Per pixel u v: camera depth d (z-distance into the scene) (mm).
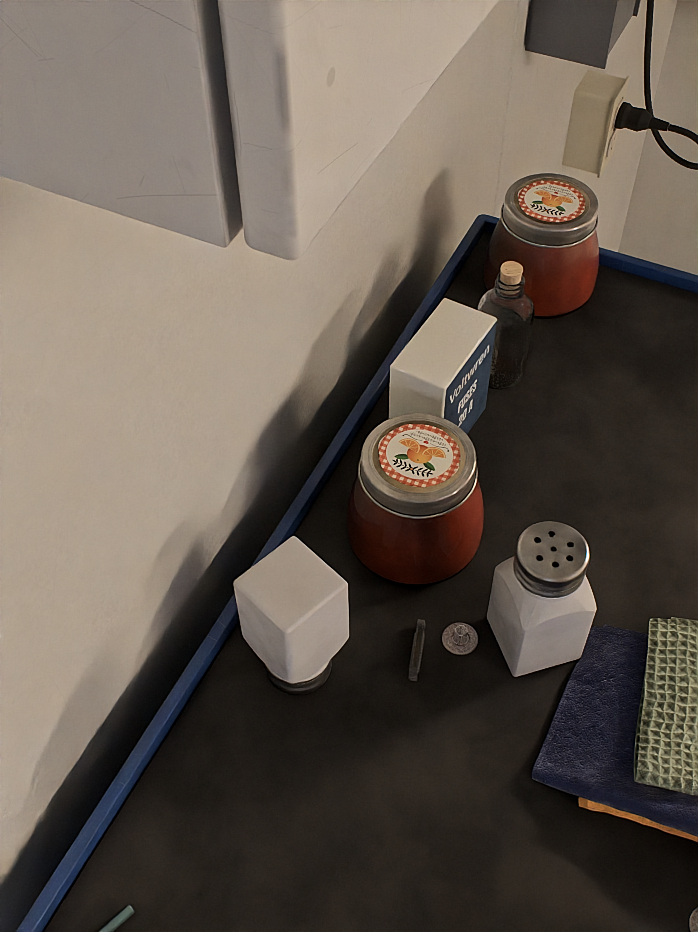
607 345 812
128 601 603
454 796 594
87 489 518
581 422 764
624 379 789
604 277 859
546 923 552
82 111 261
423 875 568
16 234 404
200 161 256
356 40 255
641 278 858
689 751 581
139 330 512
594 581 681
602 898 559
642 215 1993
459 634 647
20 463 459
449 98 819
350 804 592
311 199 263
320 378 768
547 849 575
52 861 630
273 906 559
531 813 588
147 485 576
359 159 282
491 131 959
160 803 594
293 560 579
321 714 626
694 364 798
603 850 575
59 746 586
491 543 700
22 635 509
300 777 602
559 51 946
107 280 472
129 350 510
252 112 238
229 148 258
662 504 718
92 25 240
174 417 577
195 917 556
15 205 398
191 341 565
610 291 849
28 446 460
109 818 586
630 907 556
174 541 633
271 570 575
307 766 606
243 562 753
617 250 2063
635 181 1947
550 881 565
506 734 617
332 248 704
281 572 574
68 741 594
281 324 669
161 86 244
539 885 564
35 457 468
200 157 255
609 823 584
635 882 564
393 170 759
